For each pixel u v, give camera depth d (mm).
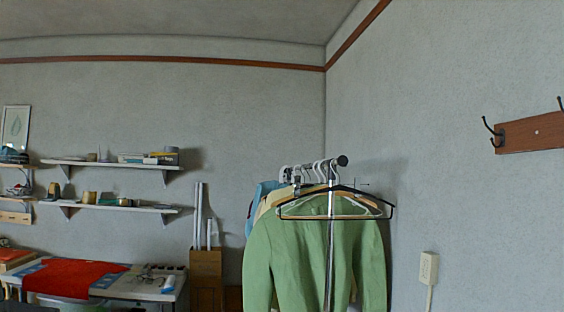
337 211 1328
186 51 2437
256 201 1716
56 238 2158
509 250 730
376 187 1611
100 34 2319
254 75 2515
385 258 1454
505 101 775
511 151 733
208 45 2470
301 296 1241
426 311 1060
